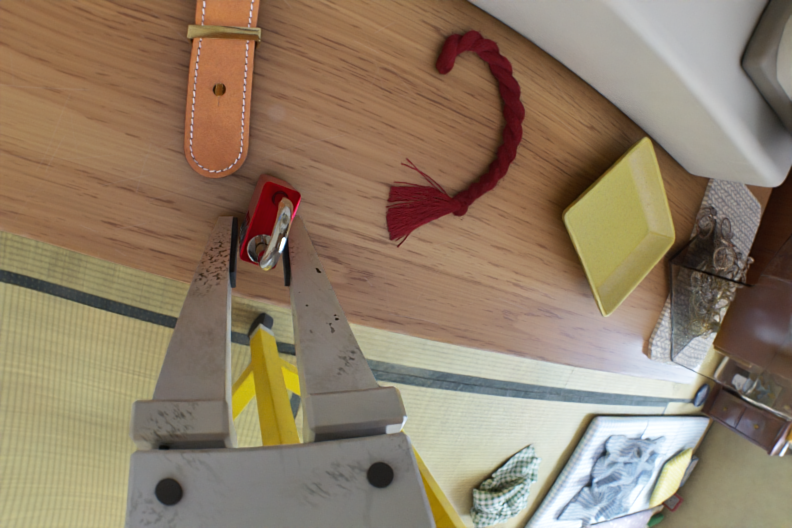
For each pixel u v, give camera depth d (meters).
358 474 0.088
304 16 0.158
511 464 1.402
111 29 0.131
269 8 0.151
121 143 0.146
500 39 0.191
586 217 0.237
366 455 0.092
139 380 0.862
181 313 0.122
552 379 1.351
